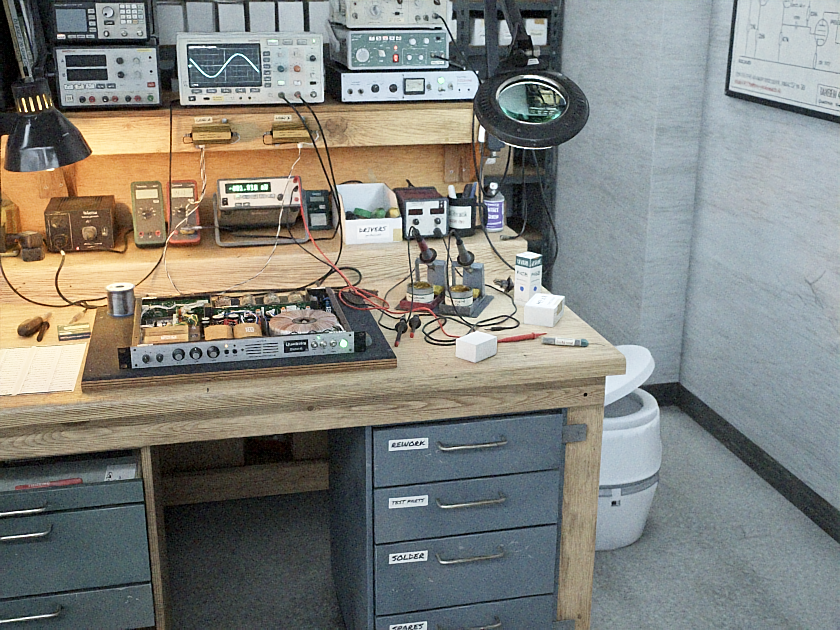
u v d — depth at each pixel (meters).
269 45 2.565
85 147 2.264
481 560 2.349
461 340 2.171
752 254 3.615
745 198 3.634
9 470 2.219
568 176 4.739
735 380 3.785
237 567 3.088
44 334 2.297
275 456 3.512
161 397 1.996
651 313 4.098
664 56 3.783
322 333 2.121
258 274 2.622
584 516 2.412
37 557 2.122
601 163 4.364
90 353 2.125
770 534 3.286
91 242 2.550
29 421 1.947
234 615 2.860
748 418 3.715
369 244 2.736
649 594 2.968
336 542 2.788
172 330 2.147
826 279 3.210
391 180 3.042
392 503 2.251
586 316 4.643
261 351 2.096
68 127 2.239
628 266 4.172
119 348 2.031
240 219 2.800
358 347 2.140
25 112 2.200
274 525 3.320
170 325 2.192
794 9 3.256
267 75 2.586
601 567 3.100
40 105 2.220
